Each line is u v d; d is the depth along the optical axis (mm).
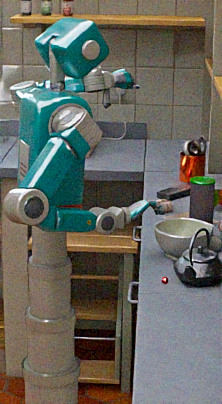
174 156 3020
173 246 1976
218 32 2645
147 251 2070
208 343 1585
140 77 3227
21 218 1762
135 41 3186
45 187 1796
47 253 2056
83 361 3139
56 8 3165
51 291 2078
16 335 3074
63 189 1970
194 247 1975
